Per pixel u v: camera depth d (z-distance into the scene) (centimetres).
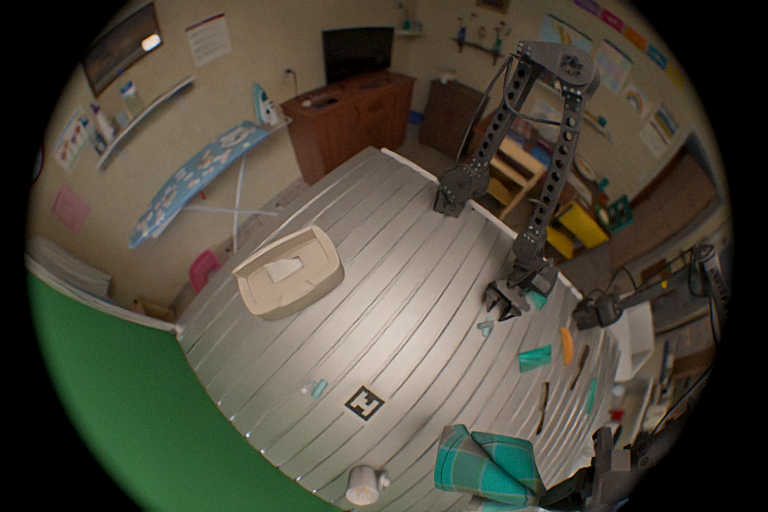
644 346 42.1
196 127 70.4
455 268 54.7
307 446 31.7
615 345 41.3
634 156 65.5
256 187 139.7
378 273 53.0
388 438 34.4
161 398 17.8
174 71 36.3
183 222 97.2
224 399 33.9
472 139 194.3
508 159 117.4
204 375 35.7
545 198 32.8
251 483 16.6
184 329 40.4
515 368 42.2
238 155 77.0
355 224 59.1
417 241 57.7
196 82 51.8
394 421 36.6
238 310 45.6
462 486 11.5
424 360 43.7
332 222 59.0
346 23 85.2
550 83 85.4
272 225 57.6
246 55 62.4
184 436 15.1
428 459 31.3
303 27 70.2
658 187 77.9
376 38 99.7
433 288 51.9
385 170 69.7
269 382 39.4
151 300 90.6
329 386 39.8
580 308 45.9
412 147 210.7
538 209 33.1
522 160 91.4
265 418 34.6
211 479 10.5
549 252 161.8
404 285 51.9
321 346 44.0
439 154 208.7
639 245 110.0
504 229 62.2
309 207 61.0
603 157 95.5
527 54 16.0
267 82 87.2
